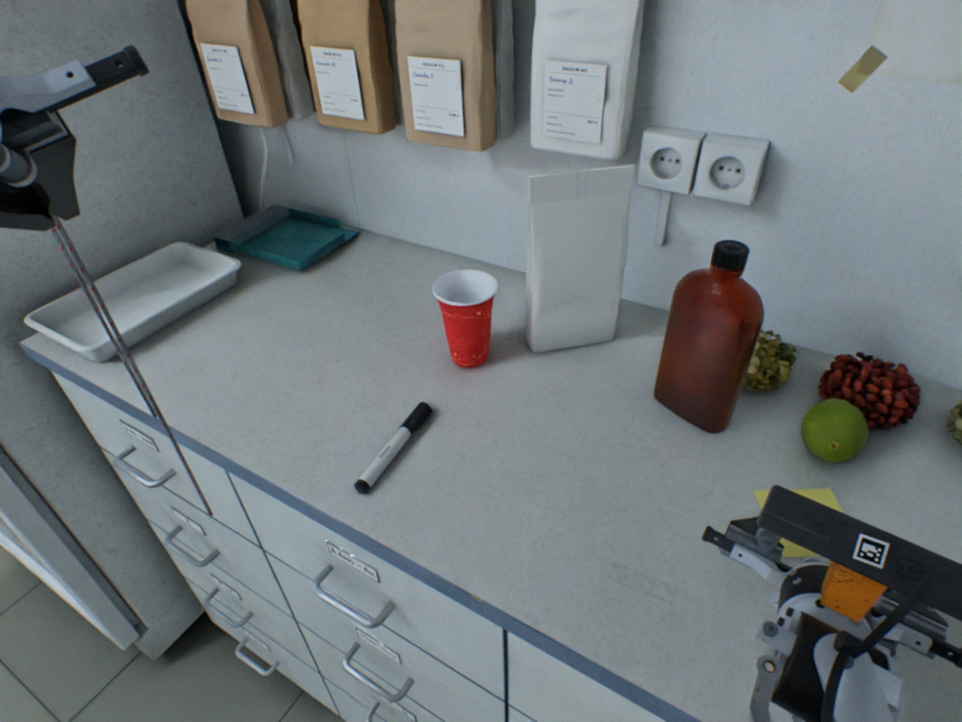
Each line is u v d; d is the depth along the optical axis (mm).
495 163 869
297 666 1156
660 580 523
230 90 832
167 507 993
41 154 277
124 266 945
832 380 657
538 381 739
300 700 1302
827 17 577
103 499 1112
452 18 663
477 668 651
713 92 666
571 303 744
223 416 712
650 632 488
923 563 344
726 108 668
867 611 361
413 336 824
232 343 829
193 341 836
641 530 564
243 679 1341
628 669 466
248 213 1265
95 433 971
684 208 758
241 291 937
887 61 571
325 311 883
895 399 632
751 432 657
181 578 1342
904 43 557
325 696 1174
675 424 672
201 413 718
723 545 469
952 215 612
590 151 711
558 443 656
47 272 912
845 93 603
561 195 671
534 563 541
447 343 808
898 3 544
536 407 703
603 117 677
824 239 690
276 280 960
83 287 424
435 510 592
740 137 670
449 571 539
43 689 1342
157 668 1369
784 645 340
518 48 756
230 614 1220
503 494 604
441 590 548
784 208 694
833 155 639
